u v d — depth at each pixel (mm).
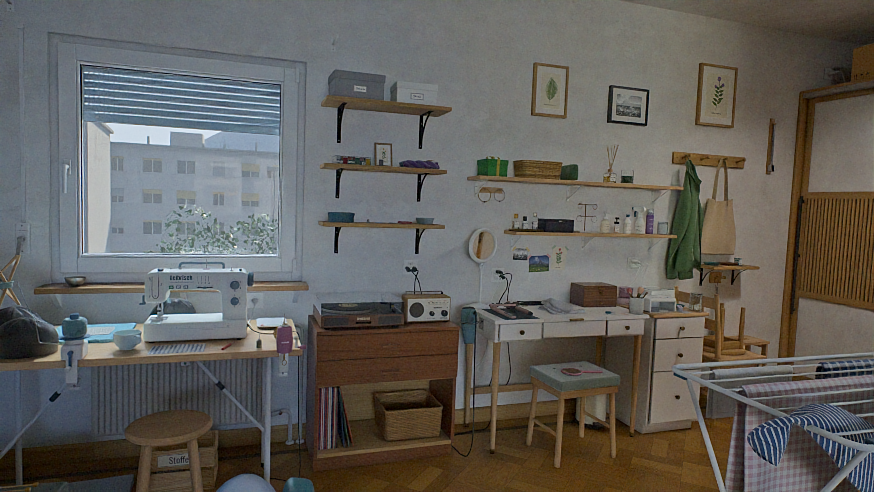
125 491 2433
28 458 2698
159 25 2750
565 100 3481
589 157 3603
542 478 2776
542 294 3570
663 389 3341
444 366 2891
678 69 3775
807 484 1440
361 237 3160
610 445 3042
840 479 1139
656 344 3298
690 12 3750
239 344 2307
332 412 2792
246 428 3030
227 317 2387
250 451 2953
